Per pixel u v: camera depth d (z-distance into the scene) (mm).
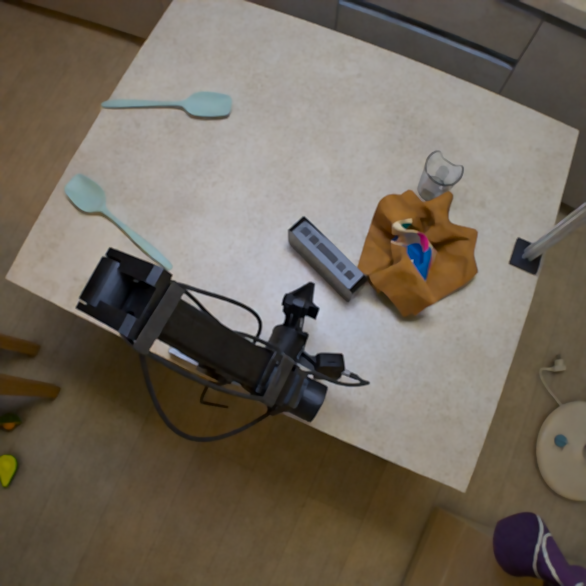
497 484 1578
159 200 1054
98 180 1067
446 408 951
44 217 1049
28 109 1918
